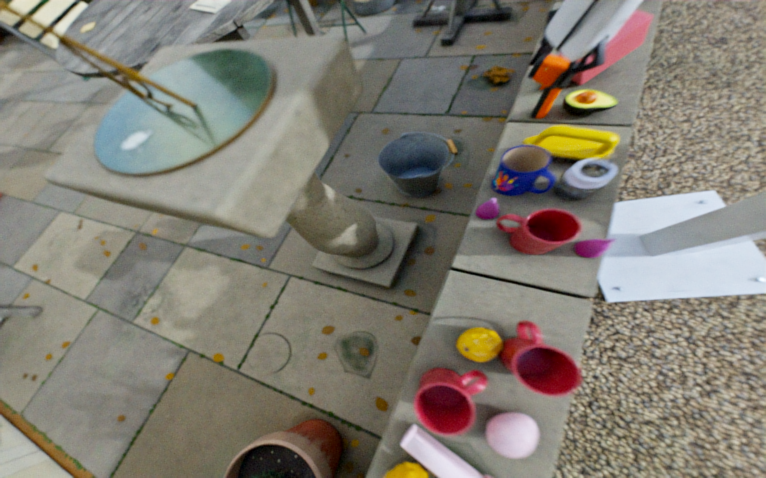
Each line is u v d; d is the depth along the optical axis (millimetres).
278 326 1127
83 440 1140
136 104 344
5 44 3706
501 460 382
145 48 842
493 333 409
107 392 1202
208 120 292
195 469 988
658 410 686
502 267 483
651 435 671
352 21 1873
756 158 854
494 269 485
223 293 1257
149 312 1318
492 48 1451
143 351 1240
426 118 1373
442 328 468
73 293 1497
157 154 290
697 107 963
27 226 1861
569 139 509
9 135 2517
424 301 1023
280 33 2046
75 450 1131
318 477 662
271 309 1167
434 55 1539
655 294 771
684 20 1116
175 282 1352
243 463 758
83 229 1698
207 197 252
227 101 297
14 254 1771
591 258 454
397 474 367
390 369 960
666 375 708
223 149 274
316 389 994
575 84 596
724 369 686
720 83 976
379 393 939
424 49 1579
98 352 1299
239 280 1264
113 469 1061
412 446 383
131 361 1235
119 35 938
